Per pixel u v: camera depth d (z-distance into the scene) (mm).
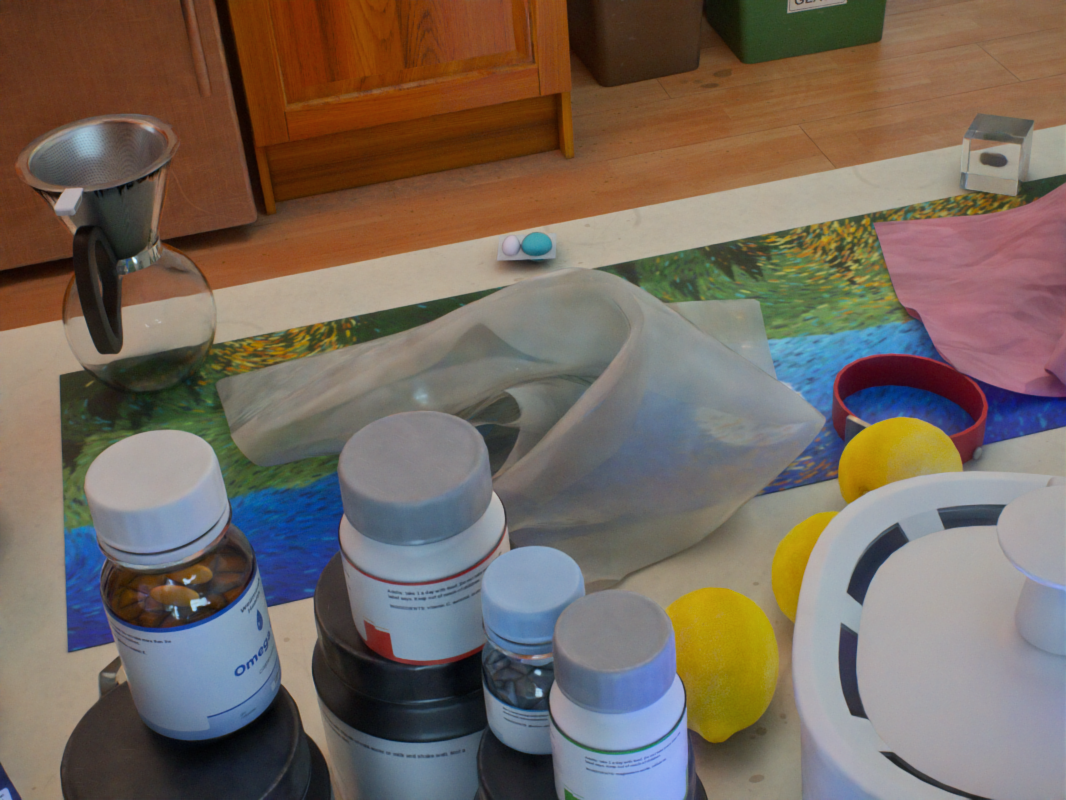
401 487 612
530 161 3127
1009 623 606
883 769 559
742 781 738
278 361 1035
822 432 937
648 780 563
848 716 583
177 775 619
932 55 3372
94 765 626
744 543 867
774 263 1086
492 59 2947
